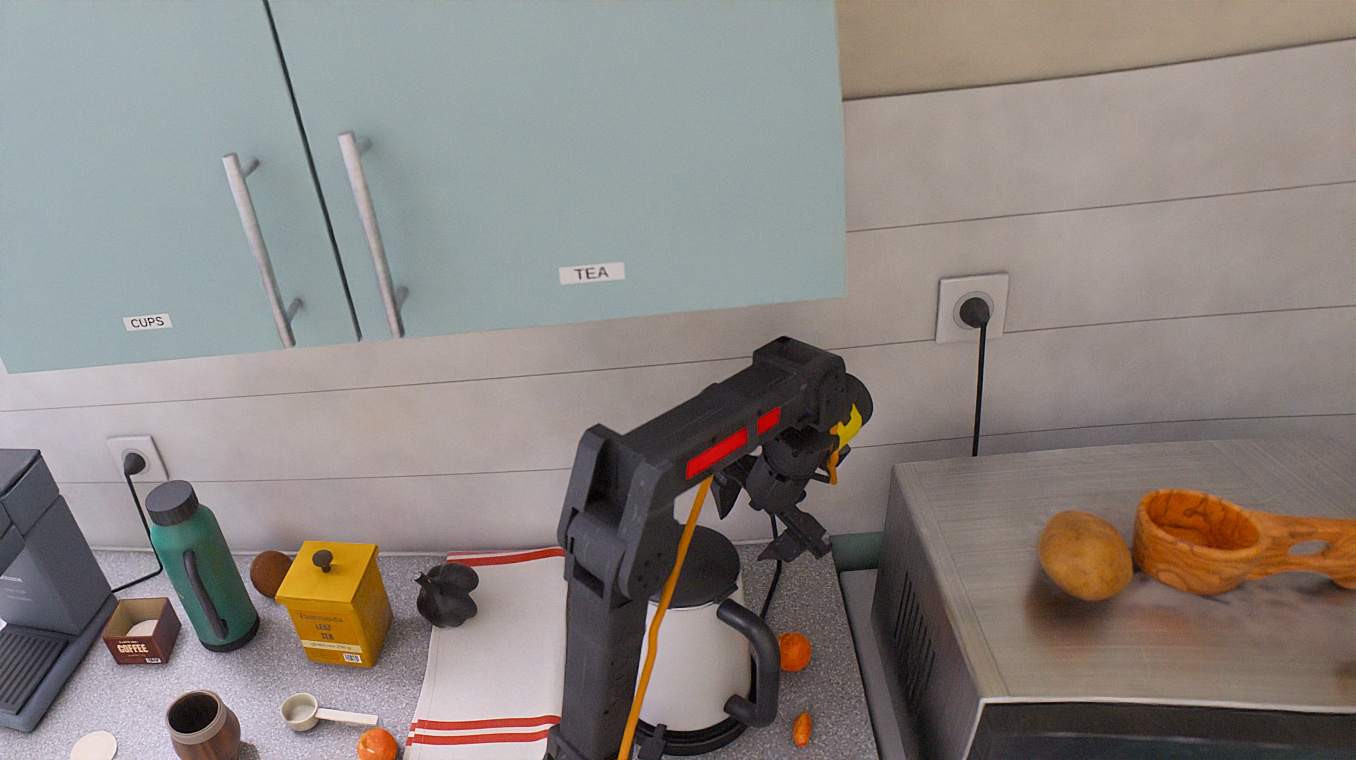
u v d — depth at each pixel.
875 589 0.911
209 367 1.183
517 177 0.619
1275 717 0.486
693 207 0.590
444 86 0.602
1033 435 0.871
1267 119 0.645
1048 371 0.829
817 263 0.579
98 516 1.416
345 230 0.682
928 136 0.761
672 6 0.526
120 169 0.713
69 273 0.785
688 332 0.954
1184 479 0.673
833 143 0.535
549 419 1.067
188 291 0.755
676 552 0.626
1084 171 0.719
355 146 0.601
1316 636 0.521
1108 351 0.795
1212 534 0.591
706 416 0.648
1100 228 0.739
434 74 0.599
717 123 0.555
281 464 1.234
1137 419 0.819
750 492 0.802
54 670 1.158
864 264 0.848
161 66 0.656
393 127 0.628
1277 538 0.542
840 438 0.724
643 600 0.653
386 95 0.617
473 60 0.586
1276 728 0.481
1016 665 0.580
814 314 0.895
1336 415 0.747
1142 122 0.680
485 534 1.191
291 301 0.730
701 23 0.526
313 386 1.147
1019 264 0.787
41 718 1.120
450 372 1.075
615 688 0.675
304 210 0.684
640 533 0.597
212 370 1.184
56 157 0.726
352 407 1.146
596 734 0.691
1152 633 0.561
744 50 0.525
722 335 0.943
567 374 1.028
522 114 0.595
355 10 0.592
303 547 1.122
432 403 1.106
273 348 0.759
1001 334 0.821
